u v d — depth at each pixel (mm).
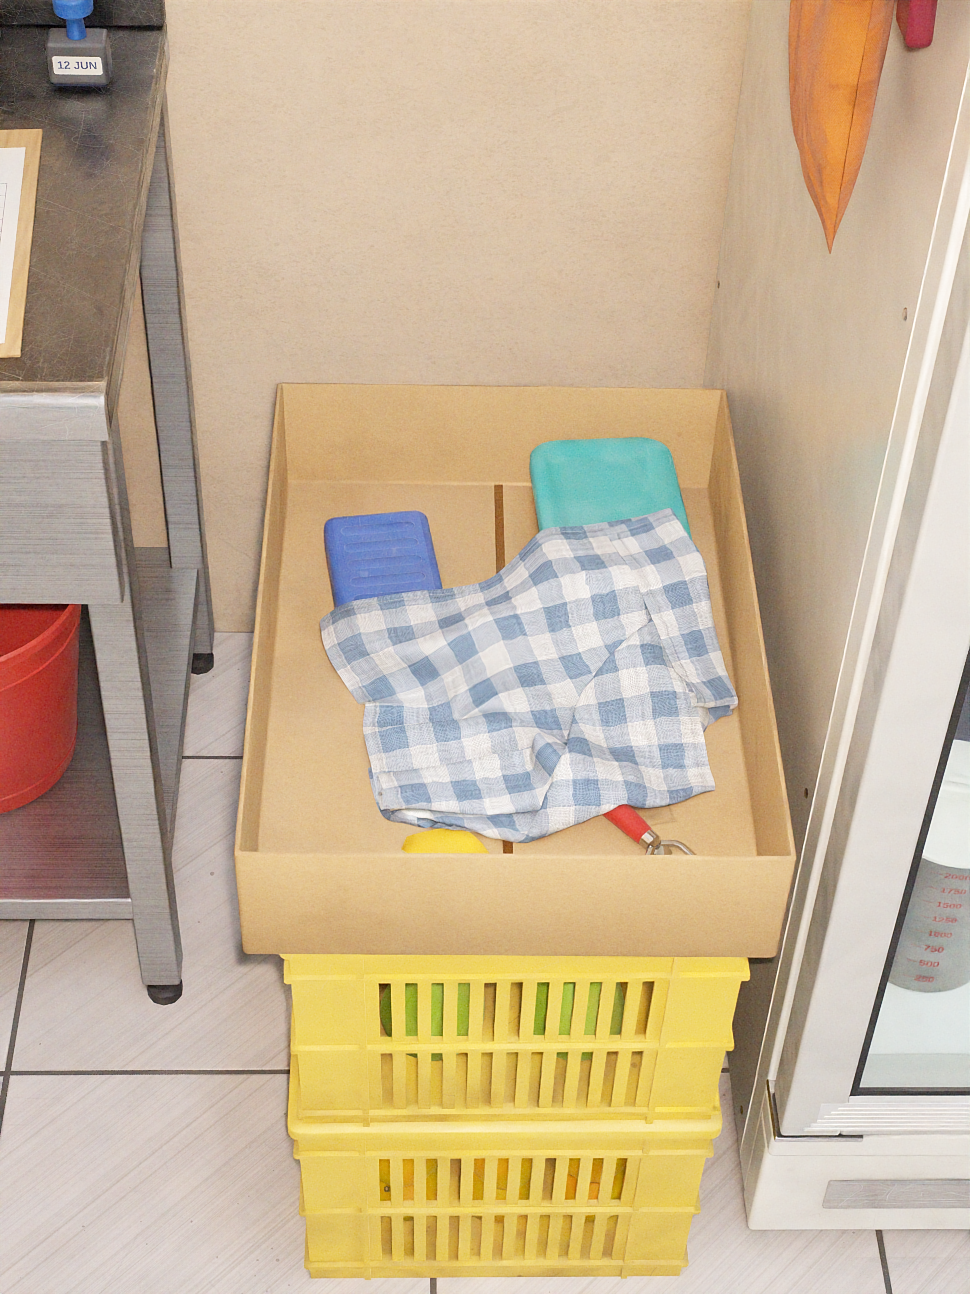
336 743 1700
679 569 1738
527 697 1715
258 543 2418
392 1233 1874
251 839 1567
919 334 1278
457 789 1646
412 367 2245
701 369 2255
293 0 1946
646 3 1955
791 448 1698
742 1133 1936
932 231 1244
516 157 2067
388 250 2140
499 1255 1917
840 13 1258
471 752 1683
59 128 1806
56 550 1666
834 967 1598
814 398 1603
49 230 1699
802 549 1649
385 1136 1743
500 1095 1722
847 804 1496
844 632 1489
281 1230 1962
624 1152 1778
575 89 2016
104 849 2058
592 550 1759
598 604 1732
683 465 1919
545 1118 1748
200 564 2340
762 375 1839
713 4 1958
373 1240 1882
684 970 1604
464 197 2098
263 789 1663
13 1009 2128
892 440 1348
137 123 1815
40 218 1710
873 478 1398
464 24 1966
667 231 2132
